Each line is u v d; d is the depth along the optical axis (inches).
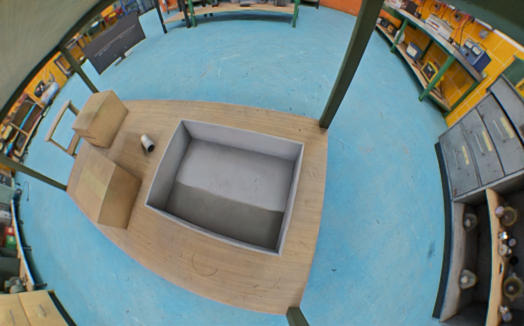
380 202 27.72
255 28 56.28
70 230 21.05
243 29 55.94
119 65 53.82
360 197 28.30
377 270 22.04
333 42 53.37
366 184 29.32
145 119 26.29
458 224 19.18
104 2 6.08
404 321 14.70
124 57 55.78
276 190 21.19
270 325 18.76
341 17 78.03
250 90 38.44
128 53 58.14
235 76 40.83
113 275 19.34
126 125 25.98
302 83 39.93
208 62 44.46
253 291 16.08
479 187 13.49
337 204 27.90
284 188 21.30
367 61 49.24
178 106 27.15
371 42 61.01
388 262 22.41
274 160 22.80
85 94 47.67
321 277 22.66
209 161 22.66
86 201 12.84
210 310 19.69
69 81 69.54
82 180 14.02
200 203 20.34
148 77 43.92
